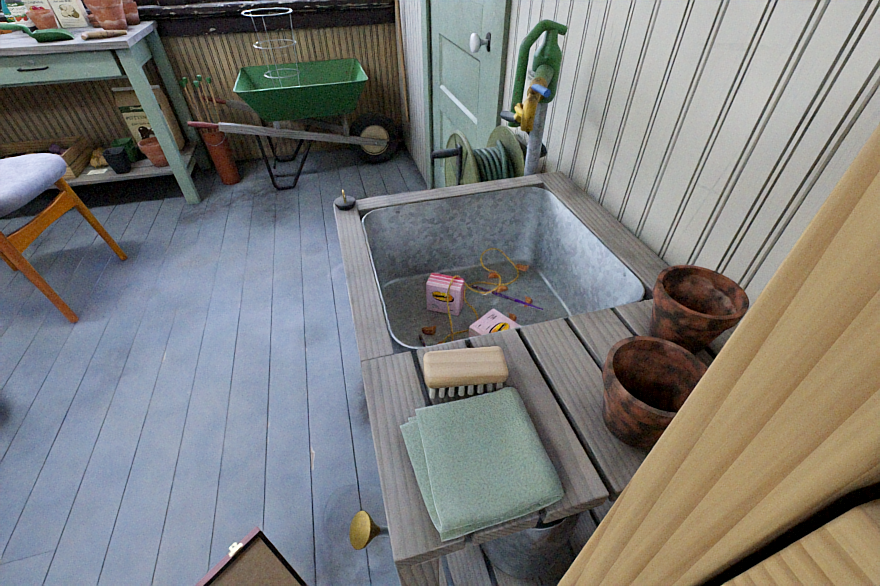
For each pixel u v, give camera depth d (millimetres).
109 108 2547
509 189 951
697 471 118
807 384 84
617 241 783
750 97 555
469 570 909
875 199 68
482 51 1400
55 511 1175
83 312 1789
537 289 985
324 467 1261
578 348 587
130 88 2355
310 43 2605
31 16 1950
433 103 2131
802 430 87
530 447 446
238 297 1849
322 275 1959
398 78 2874
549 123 1063
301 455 1290
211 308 1798
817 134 488
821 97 477
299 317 1749
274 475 1244
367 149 2801
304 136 2497
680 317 516
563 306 939
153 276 1970
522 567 847
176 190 2620
